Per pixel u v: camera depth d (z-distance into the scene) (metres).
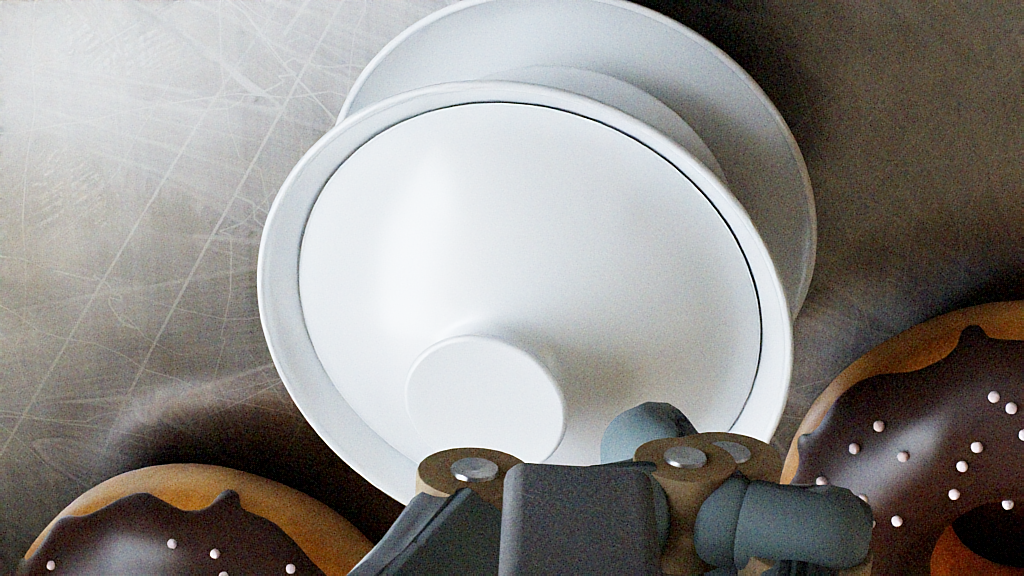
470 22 0.370
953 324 0.380
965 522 0.428
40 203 0.442
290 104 0.413
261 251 0.353
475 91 0.328
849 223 0.396
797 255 0.377
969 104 0.376
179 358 0.456
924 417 0.373
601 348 0.334
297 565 0.440
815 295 0.407
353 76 0.405
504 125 0.331
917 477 0.375
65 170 0.436
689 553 0.250
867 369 0.388
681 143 0.350
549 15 0.367
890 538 0.384
